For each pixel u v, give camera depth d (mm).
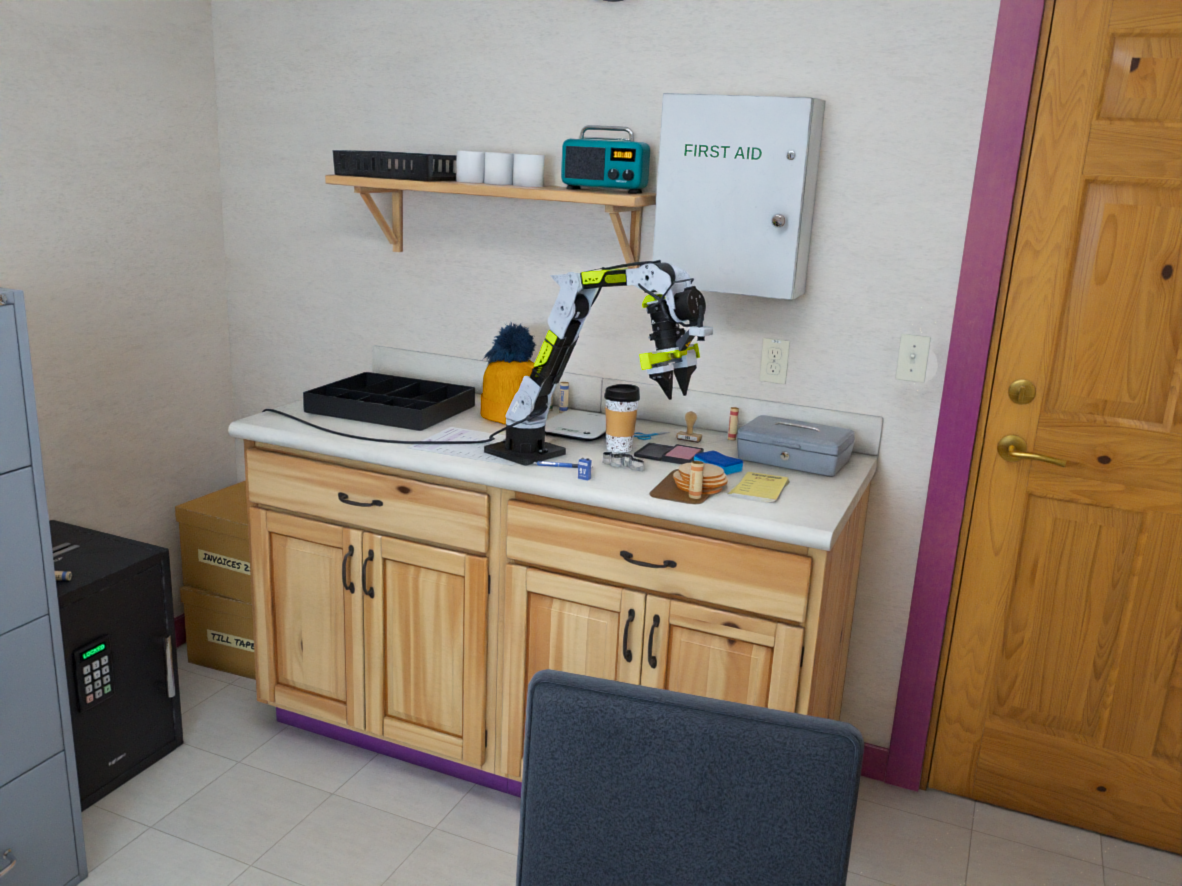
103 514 2989
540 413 2399
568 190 2565
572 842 1347
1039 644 2568
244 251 3240
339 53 2933
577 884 1356
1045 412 2429
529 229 2834
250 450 2609
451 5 2763
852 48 2395
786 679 2171
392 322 3086
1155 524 2391
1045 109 2272
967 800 2744
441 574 2476
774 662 2173
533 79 2722
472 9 2742
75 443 2861
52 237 2693
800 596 2113
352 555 2557
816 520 2113
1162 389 2325
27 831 2135
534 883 1376
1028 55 2242
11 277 2603
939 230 2417
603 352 2836
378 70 2897
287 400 3319
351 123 2974
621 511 2253
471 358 3008
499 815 2589
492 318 2948
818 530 2060
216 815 2536
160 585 2649
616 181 2554
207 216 3182
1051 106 2266
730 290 2498
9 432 1952
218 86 3126
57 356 2763
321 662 2692
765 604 2148
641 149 2521
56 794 2190
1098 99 2230
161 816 2522
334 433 2539
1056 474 2450
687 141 2450
